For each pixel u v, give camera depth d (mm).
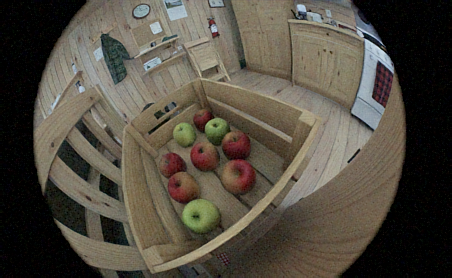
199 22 1238
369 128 489
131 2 448
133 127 283
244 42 1520
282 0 548
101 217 170
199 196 252
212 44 1463
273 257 115
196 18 1170
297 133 150
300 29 669
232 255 386
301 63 974
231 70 2071
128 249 96
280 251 120
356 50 276
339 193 101
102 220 166
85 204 81
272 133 238
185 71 1598
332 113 822
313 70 896
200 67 1484
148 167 274
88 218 86
